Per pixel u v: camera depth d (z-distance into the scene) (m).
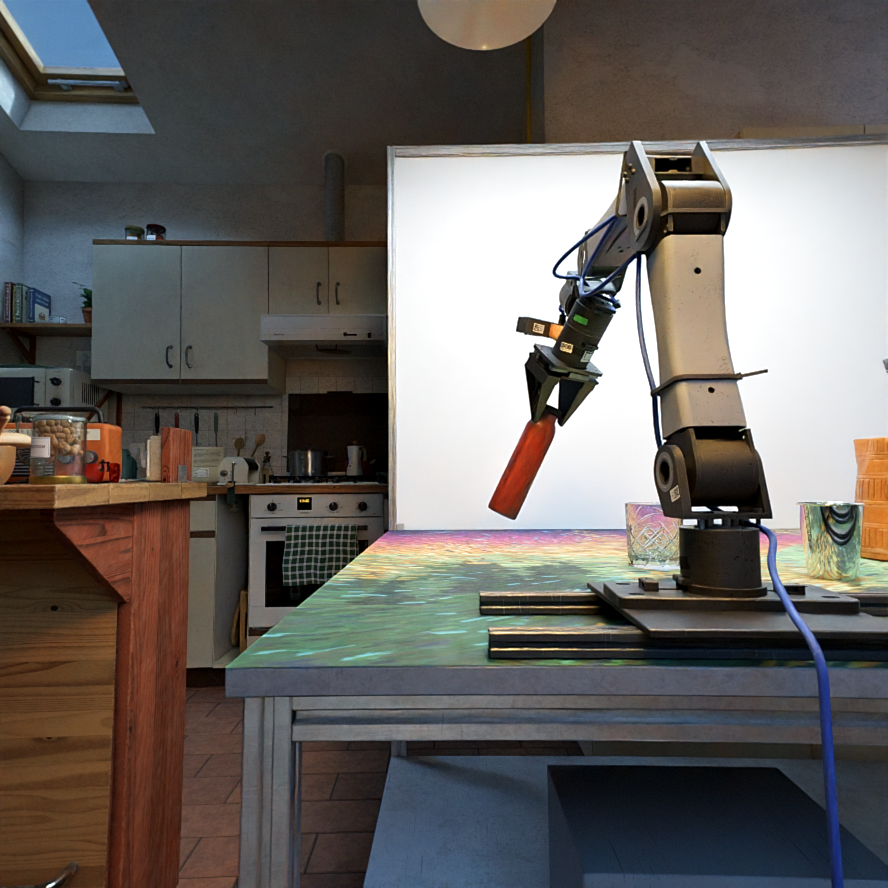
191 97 2.795
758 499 0.507
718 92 2.316
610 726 0.427
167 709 1.284
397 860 1.063
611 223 0.655
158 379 2.853
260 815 0.430
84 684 1.132
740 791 0.898
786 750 1.620
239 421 3.173
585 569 0.853
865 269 1.551
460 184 1.571
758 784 0.918
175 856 1.333
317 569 2.497
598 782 0.919
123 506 1.113
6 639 1.135
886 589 0.706
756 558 0.488
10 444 1.045
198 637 2.549
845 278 1.550
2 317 3.053
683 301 0.552
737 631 0.417
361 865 1.400
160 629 1.250
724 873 0.717
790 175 1.565
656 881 0.712
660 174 0.605
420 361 1.548
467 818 1.188
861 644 0.431
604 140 2.302
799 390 1.536
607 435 1.534
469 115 2.881
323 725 0.428
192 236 3.227
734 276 1.553
